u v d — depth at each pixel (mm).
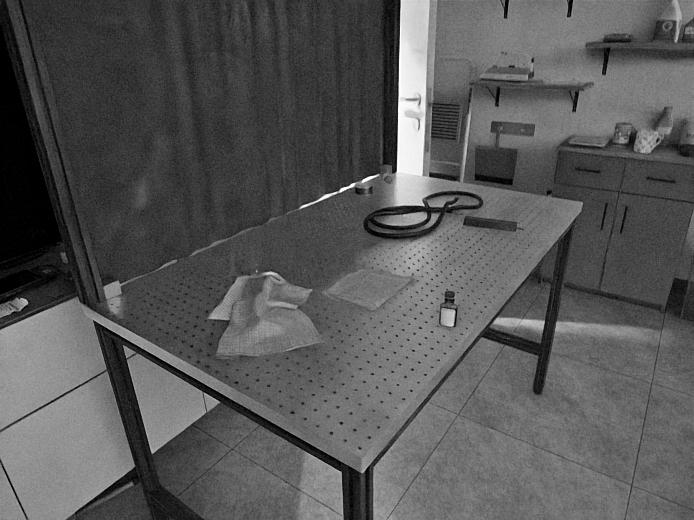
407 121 2276
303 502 1549
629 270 2502
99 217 1093
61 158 957
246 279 1175
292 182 1597
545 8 2602
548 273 2756
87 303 1078
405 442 1767
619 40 2333
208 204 1355
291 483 1616
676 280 2709
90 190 1061
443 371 884
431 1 1968
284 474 1650
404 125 2304
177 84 1186
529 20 2667
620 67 2506
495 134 3002
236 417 1900
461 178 3103
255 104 1393
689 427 1793
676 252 2349
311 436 741
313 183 1684
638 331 2368
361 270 1216
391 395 803
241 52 1312
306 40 1501
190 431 1836
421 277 1180
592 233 2542
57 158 958
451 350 912
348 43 1662
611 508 1500
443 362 879
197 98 1244
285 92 1481
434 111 3102
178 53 1162
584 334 2357
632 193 2378
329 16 1559
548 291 2746
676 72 2380
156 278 1205
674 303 2597
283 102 1488
